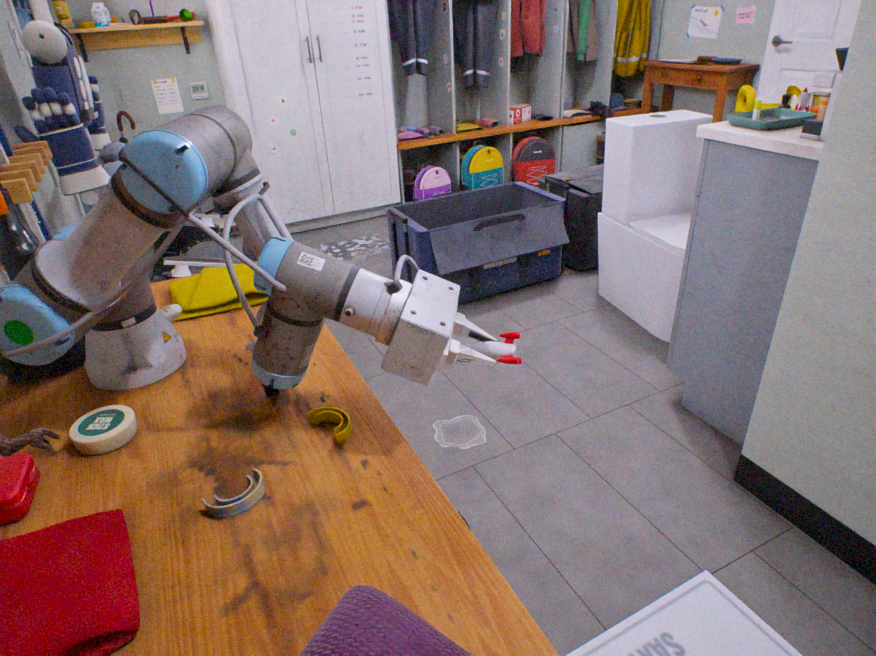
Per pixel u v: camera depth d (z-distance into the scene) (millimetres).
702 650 1225
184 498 593
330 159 3534
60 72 1481
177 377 794
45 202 1733
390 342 563
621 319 2507
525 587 1386
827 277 1265
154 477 622
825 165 1209
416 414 1995
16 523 573
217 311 957
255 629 462
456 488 1681
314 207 3620
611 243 2492
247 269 1061
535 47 3989
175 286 1028
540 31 3940
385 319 584
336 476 610
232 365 815
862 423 1277
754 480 1585
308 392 748
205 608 481
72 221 2122
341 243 3492
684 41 4218
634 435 1844
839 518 1385
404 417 1983
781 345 1409
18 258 849
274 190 3467
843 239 1214
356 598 424
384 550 524
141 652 450
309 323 611
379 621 404
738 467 1624
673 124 2229
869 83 1097
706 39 4055
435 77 3983
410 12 3568
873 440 1264
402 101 4100
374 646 384
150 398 753
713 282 1716
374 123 3568
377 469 617
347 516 561
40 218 1263
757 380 1664
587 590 1370
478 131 4002
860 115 1125
